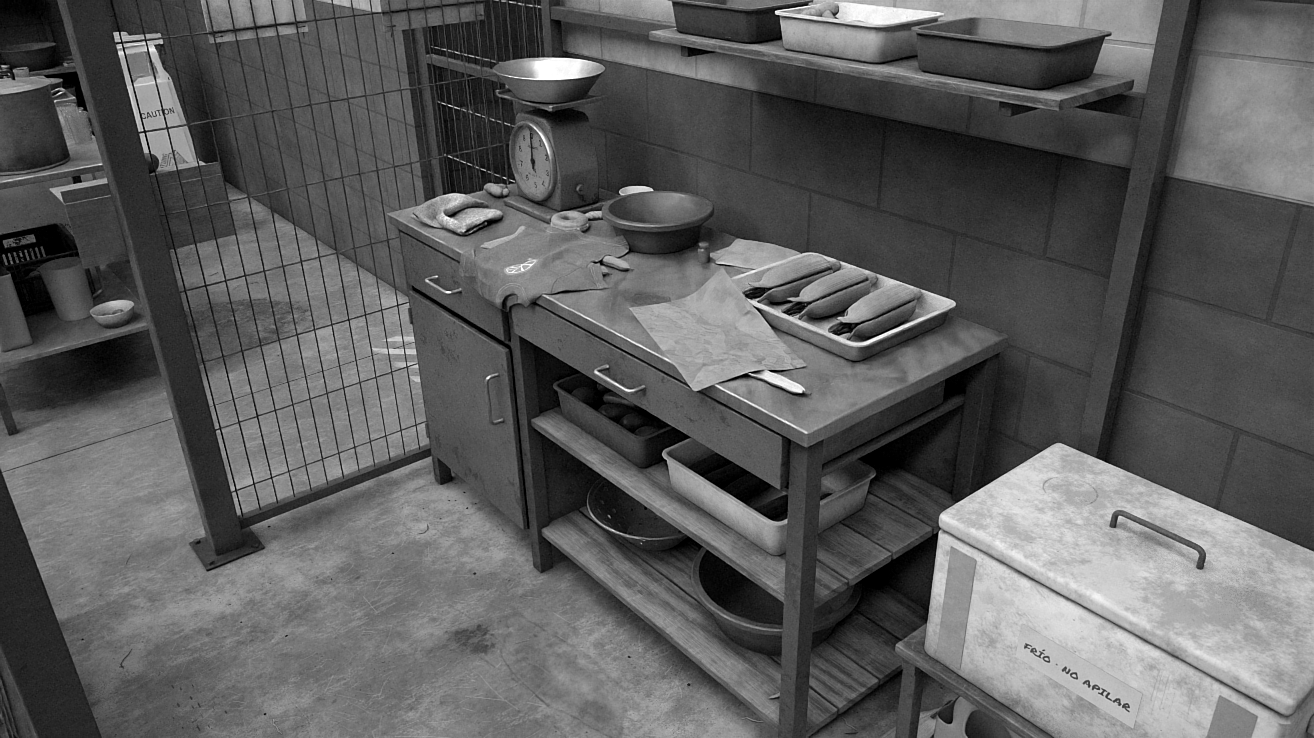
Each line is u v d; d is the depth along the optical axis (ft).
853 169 7.241
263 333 13.558
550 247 7.951
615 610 8.366
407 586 8.720
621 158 9.420
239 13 7.842
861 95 6.982
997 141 6.257
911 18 6.150
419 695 7.572
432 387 9.359
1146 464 6.125
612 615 8.312
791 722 6.421
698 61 8.183
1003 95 5.131
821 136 7.385
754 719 7.270
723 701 7.433
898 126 6.814
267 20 7.988
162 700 7.600
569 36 9.482
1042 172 6.080
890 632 7.385
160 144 16.303
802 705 6.401
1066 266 6.145
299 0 8.087
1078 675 5.111
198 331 13.677
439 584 8.732
